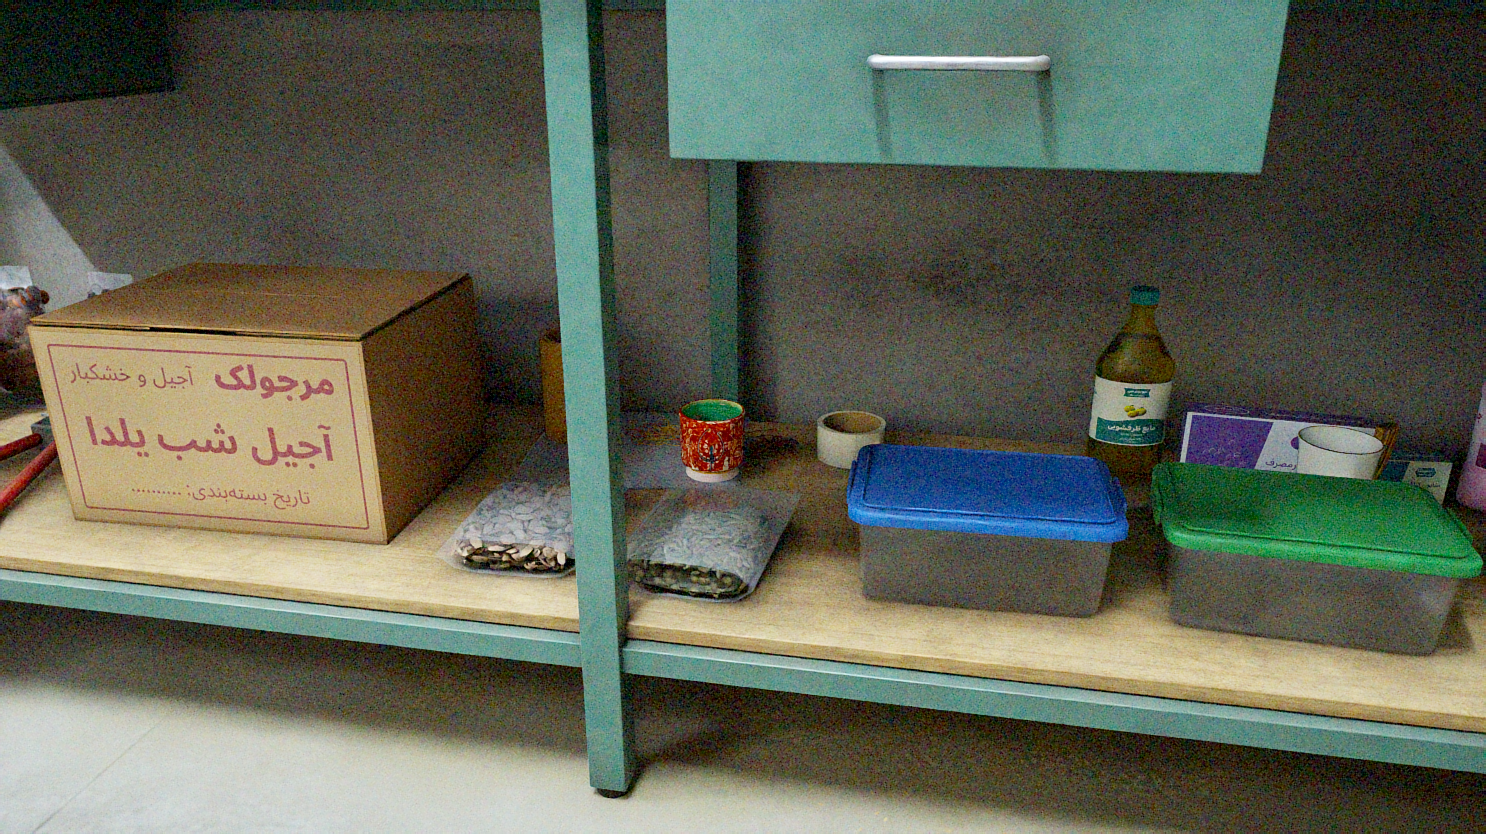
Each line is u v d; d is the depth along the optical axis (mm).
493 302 1676
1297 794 1154
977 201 1479
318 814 1128
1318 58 1339
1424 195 1368
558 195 925
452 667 1376
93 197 1751
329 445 1216
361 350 1168
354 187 1655
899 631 1079
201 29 1614
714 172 1467
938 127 828
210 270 1447
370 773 1188
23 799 1150
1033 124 814
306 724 1268
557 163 915
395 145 1618
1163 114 794
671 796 1153
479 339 1703
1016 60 766
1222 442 1340
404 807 1138
